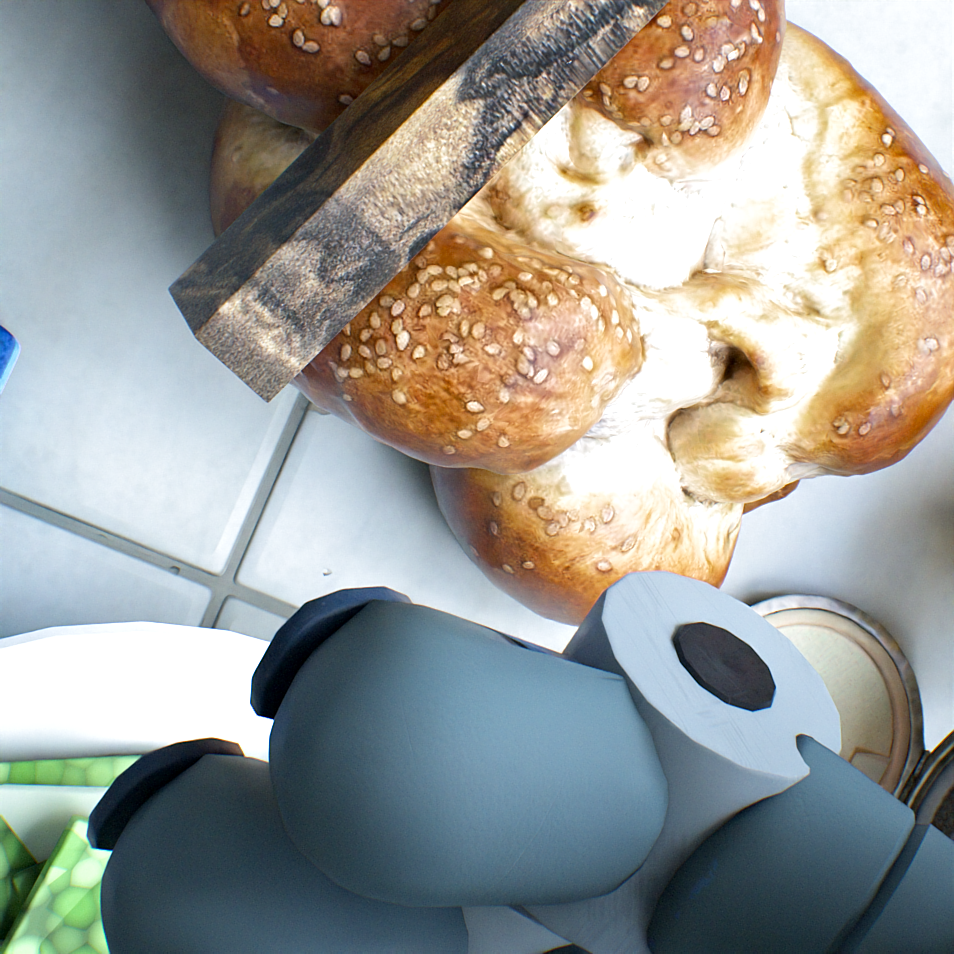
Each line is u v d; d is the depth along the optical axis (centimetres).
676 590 14.4
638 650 13.3
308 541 32.7
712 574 32.1
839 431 30.6
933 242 30.9
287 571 32.6
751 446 30.9
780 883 12.7
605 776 12.4
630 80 27.9
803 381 30.7
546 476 30.0
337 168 25.4
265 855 13.4
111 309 32.0
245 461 32.5
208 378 32.4
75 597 31.4
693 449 31.2
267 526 32.5
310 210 25.2
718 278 30.6
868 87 32.2
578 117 28.9
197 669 30.2
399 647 12.1
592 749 12.4
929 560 36.5
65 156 32.0
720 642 14.0
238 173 29.9
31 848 28.7
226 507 32.3
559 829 12.2
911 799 35.0
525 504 30.0
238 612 32.3
